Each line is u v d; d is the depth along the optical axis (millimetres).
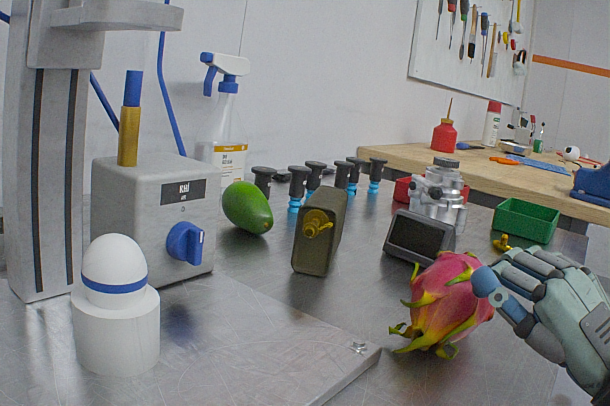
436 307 367
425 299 371
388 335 404
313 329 375
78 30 291
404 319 437
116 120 381
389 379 337
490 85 2230
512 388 332
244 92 900
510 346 400
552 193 1046
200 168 412
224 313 379
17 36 284
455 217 720
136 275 273
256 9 861
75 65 298
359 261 572
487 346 398
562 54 2869
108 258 263
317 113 1115
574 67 2832
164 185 377
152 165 398
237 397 276
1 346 267
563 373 1853
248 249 560
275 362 322
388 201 896
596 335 259
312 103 1088
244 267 507
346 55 1151
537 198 1041
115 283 263
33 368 256
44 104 304
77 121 332
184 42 749
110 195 382
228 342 338
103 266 262
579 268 305
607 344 255
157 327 291
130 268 269
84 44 298
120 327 263
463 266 387
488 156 1607
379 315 440
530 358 379
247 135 939
